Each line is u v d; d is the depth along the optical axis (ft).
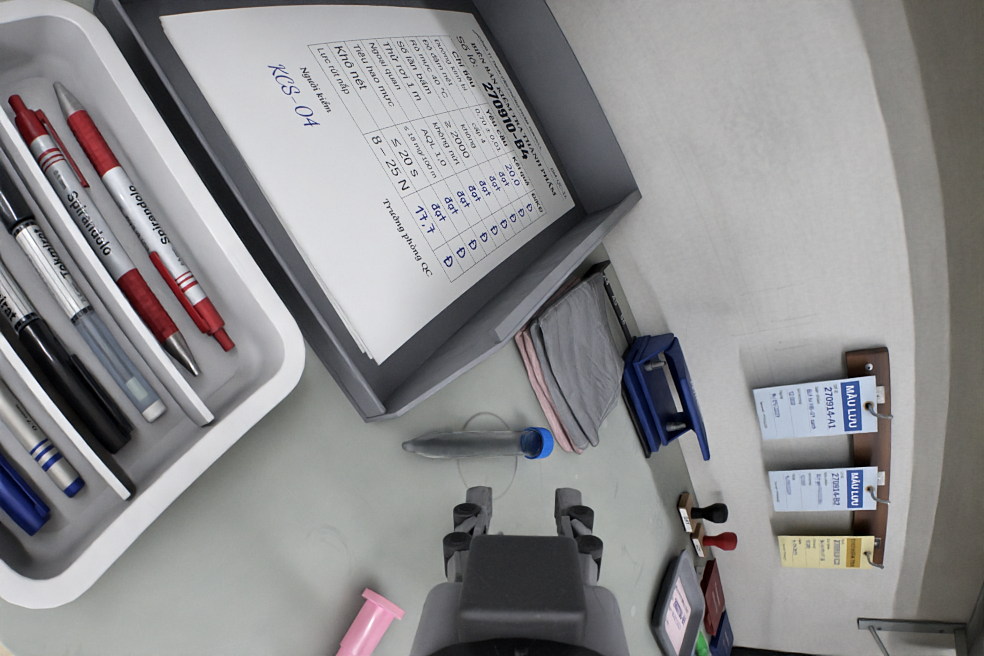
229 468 0.600
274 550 0.642
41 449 0.391
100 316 0.462
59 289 0.401
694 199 1.268
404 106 0.845
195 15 0.510
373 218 0.782
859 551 1.618
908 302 1.075
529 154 1.184
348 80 0.738
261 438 0.639
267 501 0.640
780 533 1.944
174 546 0.533
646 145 1.228
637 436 1.584
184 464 0.477
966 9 0.550
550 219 1.231
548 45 1.080
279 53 0.626
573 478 1.251
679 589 1.807
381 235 0.795
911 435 1.311
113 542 0.410
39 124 0.359
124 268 0.458
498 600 0.354
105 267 0.453
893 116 0.802
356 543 0.749
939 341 1.077
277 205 0.642
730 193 1.195
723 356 1.572
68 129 0.405
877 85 0.777
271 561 0.636
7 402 0.363
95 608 0.447
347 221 0.740
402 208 0.834
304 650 0.659
